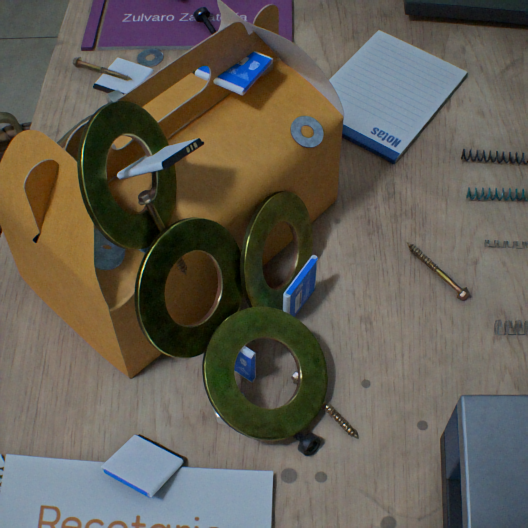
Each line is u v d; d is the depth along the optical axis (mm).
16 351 668
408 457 620
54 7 2274
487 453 527
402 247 725
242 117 641
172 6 894
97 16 887
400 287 703
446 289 702
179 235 579
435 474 612
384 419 638
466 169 774
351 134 789
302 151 649
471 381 655
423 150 787
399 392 650
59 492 596
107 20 882
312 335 646
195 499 596
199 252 613
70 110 815
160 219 573
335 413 634
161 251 570
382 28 883
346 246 726
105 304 565
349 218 742
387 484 609
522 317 687
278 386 653
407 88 824
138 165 564
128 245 550
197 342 606
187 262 608
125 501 594
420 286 704
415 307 693
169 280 603
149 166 551
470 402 548
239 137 633
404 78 832
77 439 627
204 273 636
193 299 647
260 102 650
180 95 655
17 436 627
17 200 583
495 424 538
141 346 632
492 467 522
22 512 587
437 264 716
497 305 694
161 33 869
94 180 525
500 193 759
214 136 630
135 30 872
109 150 582
